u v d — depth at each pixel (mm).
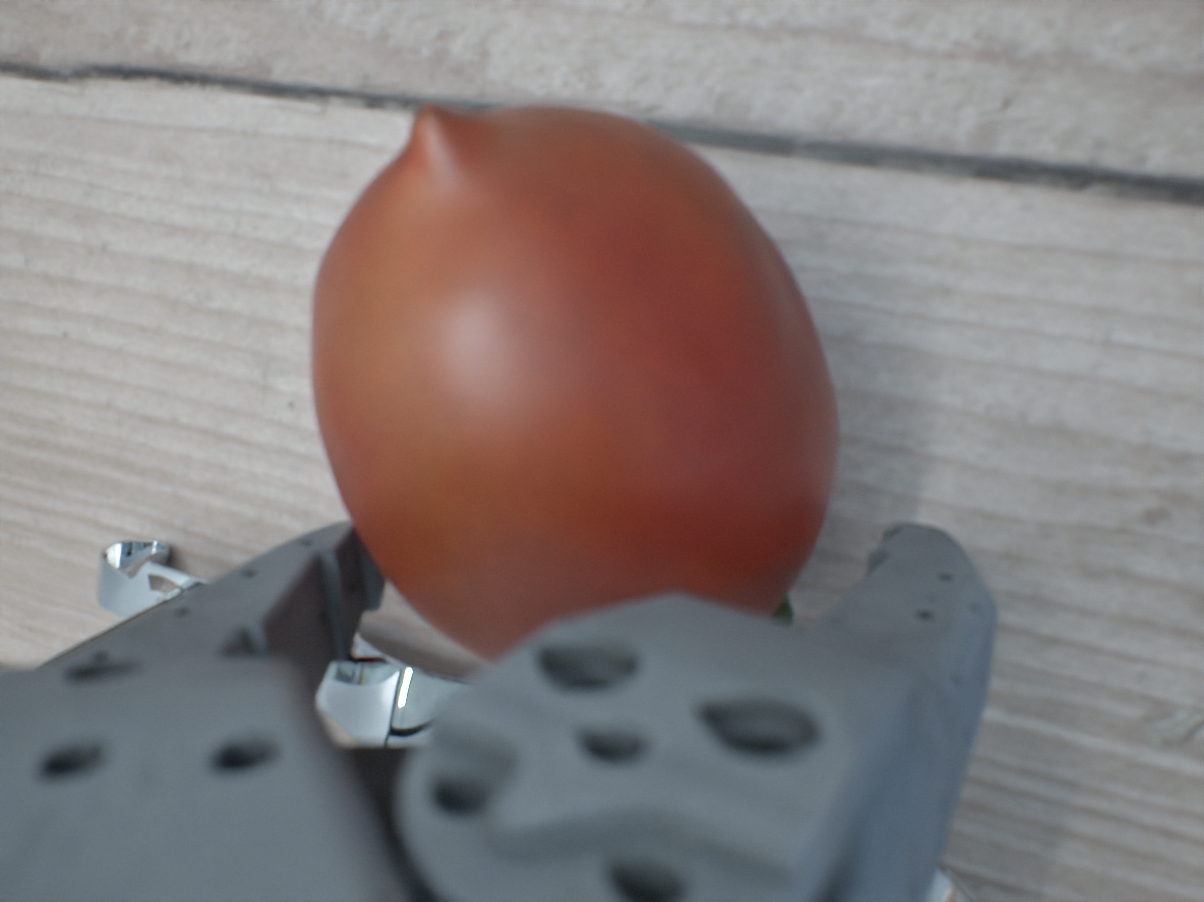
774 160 135
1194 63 118
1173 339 122
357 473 91
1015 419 129
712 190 89
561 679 52
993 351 129
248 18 160
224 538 174
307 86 158
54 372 183
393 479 88
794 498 94
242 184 164
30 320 183
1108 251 123
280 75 159
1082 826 132
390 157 154
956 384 131
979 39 125
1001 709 134
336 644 112
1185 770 127
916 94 128
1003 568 132
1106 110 121
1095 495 127
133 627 89
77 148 175
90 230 176
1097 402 126
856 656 56
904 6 127
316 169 159
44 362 183
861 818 56
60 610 189
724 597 93
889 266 132
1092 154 122
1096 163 122
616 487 82
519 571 87
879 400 134
